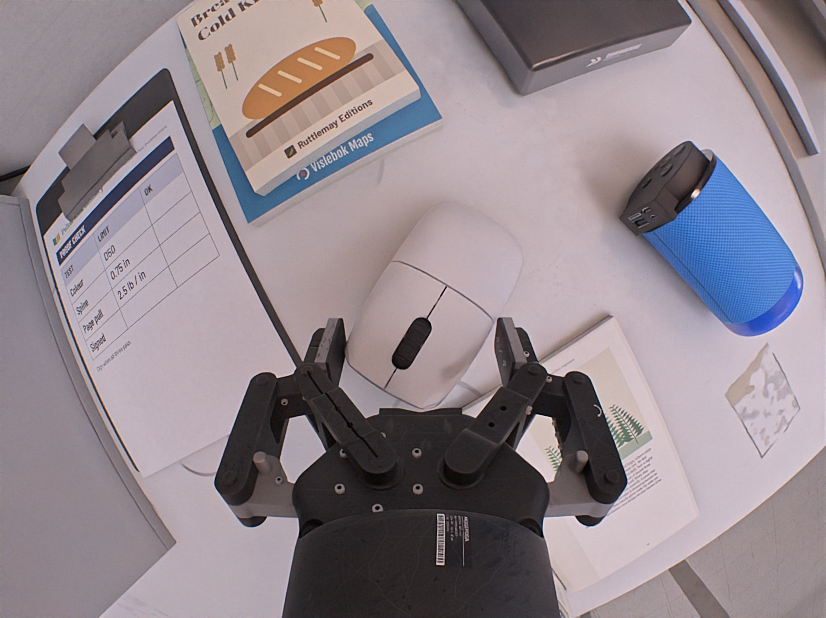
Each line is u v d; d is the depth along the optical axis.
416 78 0.233
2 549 0.138
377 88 0.223
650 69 0.235
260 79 0.228
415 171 0.257
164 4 0.273
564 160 0.248
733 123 0.232
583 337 0.248
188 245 0.272
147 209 0.273
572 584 0.262
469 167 0.254
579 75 0.234
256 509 0.113
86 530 0.218
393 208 0.261
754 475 0.252
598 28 0.196
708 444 0.254
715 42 0.226
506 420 0.127
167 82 0.264
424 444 0.126
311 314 0.271
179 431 0.285
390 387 0.178
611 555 0.256
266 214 0.252
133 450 0.293
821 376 0.239
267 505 0.111
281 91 0.227
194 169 0.267
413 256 0.182
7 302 0.233
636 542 0.254
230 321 0.273
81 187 0.269
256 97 0.229
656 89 0.237
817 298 0.235
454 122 0.252
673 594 1.178
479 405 0.255
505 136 0.250
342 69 0.223
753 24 0.196
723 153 0.235
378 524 0.077
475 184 0.255
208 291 0.273
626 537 0.255
